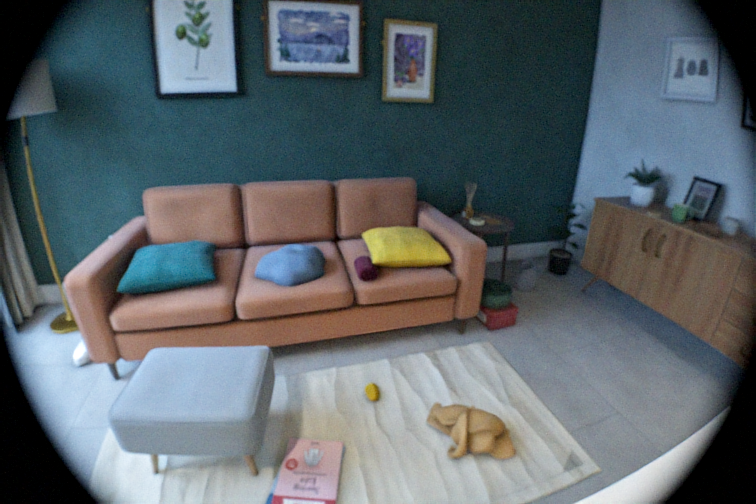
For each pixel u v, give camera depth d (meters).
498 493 1.092
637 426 1.326
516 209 2.827
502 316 1.996
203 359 1.204
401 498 1.083
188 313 1.421
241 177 2.168
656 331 1.976
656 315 2.146
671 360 1.712
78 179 1.892
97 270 1.342
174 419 0.962
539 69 2.458
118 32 1.700
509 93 2.461
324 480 1.126
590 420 1.381
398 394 1.535
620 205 2.057
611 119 2.488
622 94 2.364
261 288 1.575
